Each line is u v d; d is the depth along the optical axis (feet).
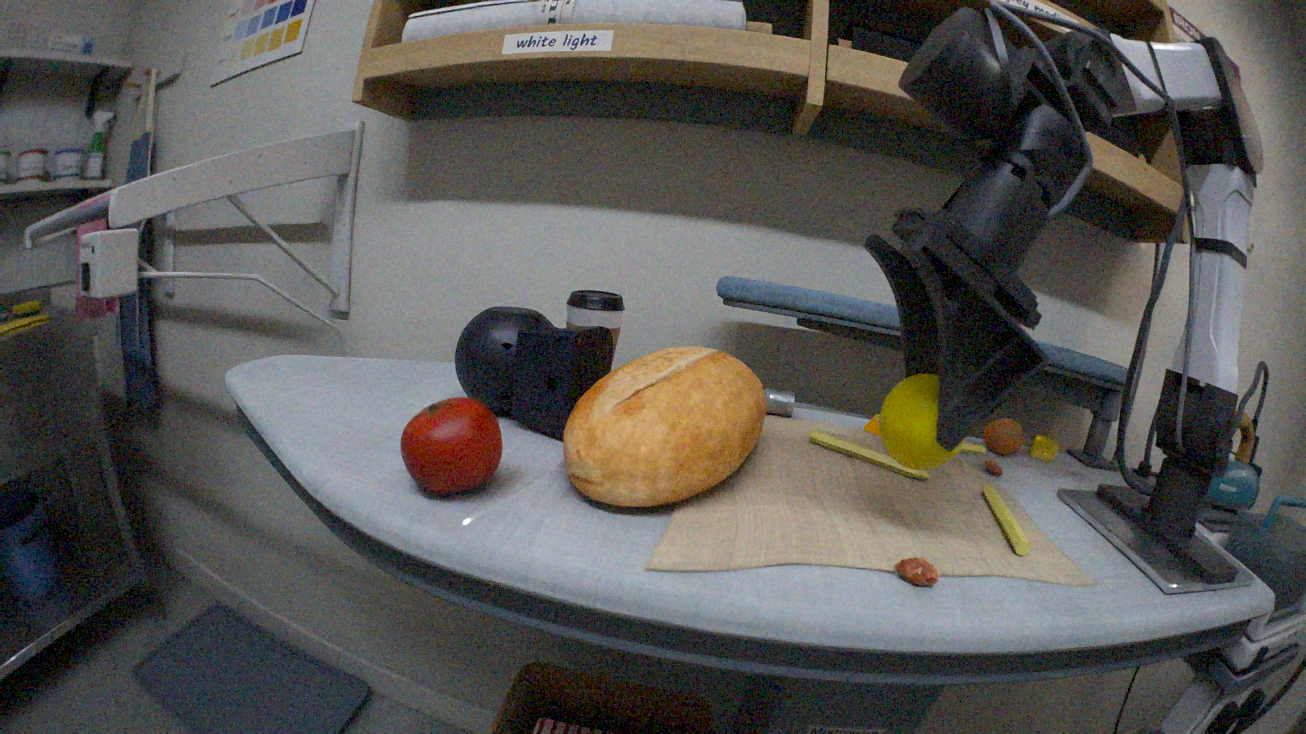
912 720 1.272
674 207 2.007
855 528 1.001
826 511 1.072
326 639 3.202
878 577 0.821
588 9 1.513
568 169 2.040
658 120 1.922
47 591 1.795
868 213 1.863
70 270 2.624
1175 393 0.845
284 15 2.012
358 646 3.133
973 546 0.936
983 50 0.583
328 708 2.782
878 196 1.836
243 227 2.433
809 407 2.111
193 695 2.303
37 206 1.963
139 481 3.492
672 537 0.905
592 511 0.971
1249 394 0.978
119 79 2.404
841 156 1.825
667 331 2.142
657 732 2.256
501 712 1.936
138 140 2.336
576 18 1.530
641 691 2.228
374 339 2.421
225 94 2.235
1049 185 0.640
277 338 2.562
